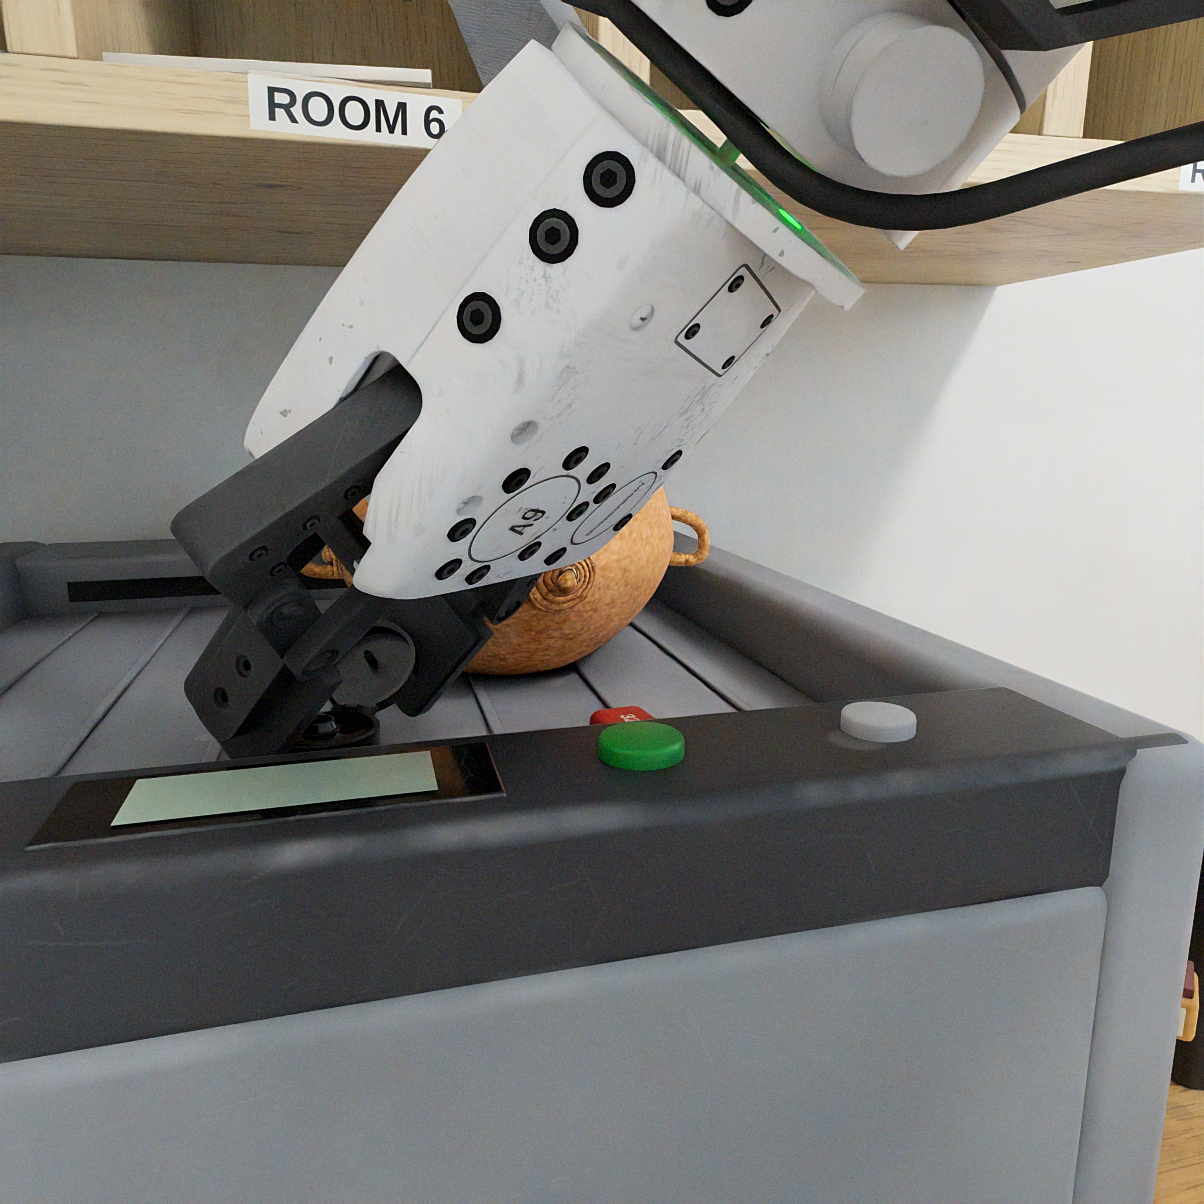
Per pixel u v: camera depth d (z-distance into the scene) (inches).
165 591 18.12
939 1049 7.56
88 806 6.45
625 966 6.71
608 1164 6.96
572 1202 6.95
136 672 13.66
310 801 6.46
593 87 5.87
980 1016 7.60
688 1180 7.18
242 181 13.08
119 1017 5.85
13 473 20.44
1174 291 27.06
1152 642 29.62
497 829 6.28
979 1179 7.99
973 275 23.28
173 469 21.24
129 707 12.28
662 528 12.93
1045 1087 7.96
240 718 8.25
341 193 13.82
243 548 6.20
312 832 6.11
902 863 7.16
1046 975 7.69
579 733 7.90
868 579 26.50
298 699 8.25
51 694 12.86
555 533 8.14
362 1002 6.27
